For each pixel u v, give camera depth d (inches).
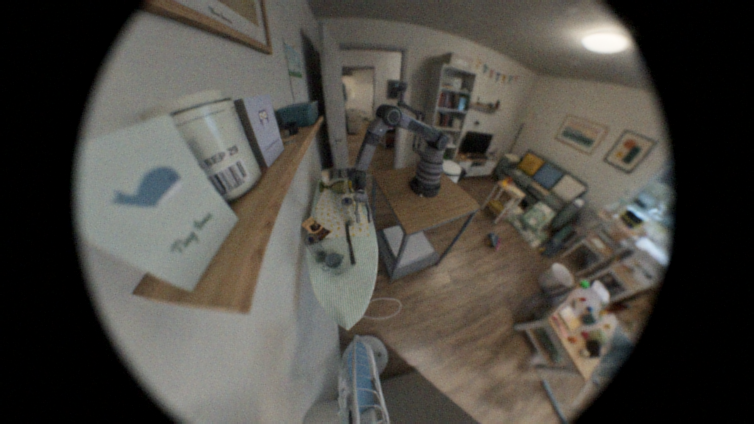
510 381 20.02
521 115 82.17
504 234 64.38
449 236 66.08
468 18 34.19
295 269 21.94
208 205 4.52
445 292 45.98
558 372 14.37
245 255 4.83
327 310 17.13
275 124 11.70
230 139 6.14
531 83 70.87
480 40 49.60
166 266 2.53
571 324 18.03
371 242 26.57
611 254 26.11
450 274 51.39
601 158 41.43
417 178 34.30
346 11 37.93
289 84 24.70
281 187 9.02
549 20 18.80
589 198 50.25
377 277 52.01
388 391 19.41
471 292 44.61
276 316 13.05
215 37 6.33
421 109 79.66
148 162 2.18
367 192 92.20
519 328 29.67
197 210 3.99
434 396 14.07
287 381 9.71
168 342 2.81
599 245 32.73
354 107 195.64
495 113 86.49
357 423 3.59
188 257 3.38
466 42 54.36
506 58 59.65
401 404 14.09
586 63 26.68
